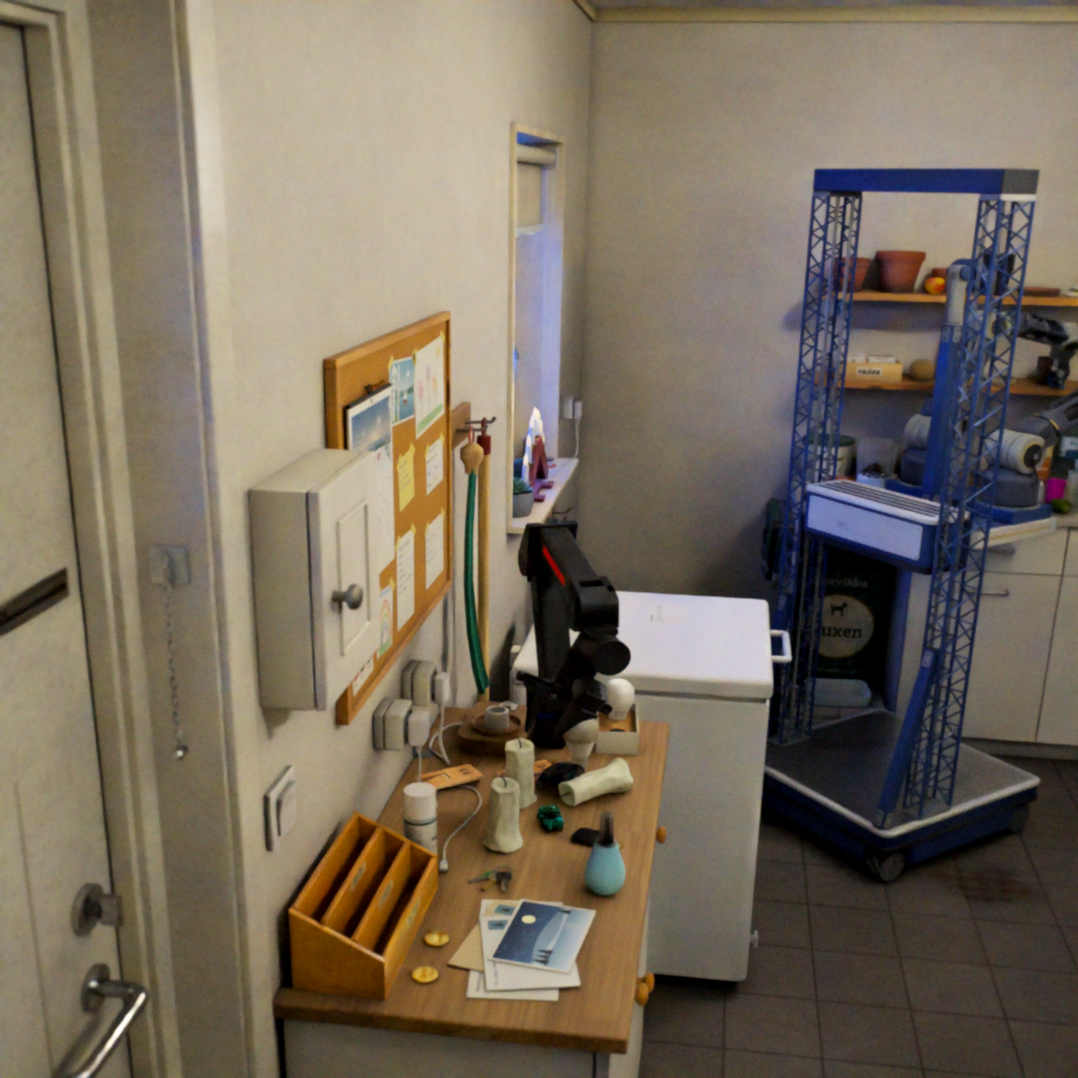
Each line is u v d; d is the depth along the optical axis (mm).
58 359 1156
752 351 4206
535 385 3670
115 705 1265
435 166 2066
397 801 2024
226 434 1240
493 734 2198
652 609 3006
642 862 1854
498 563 2915
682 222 4106
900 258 3870
